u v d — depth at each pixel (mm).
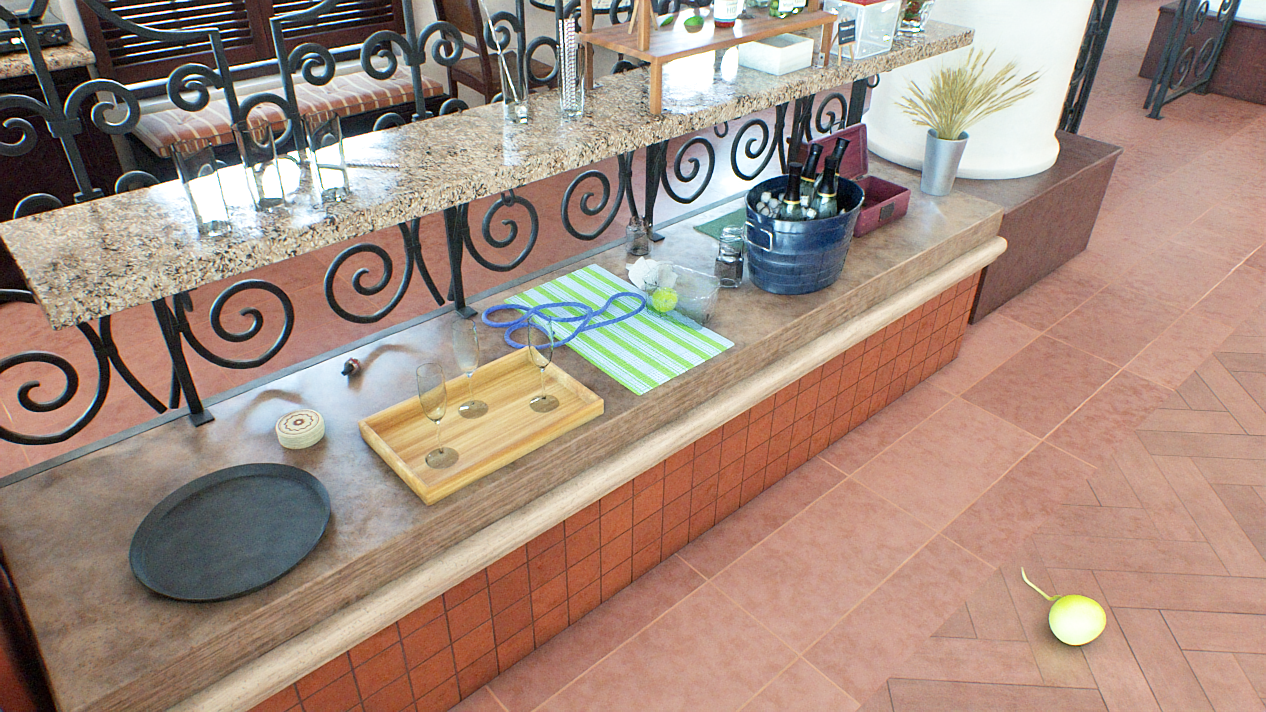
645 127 1920
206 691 1413
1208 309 3481
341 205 1546
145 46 3710
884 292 2481
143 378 2971
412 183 1633
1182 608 2217
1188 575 2310
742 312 2236
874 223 2628
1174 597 2246
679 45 1979
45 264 1347
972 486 2587
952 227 2680
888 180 2984
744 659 2068
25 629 1722
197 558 1508
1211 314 3449
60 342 3146
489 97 4396
